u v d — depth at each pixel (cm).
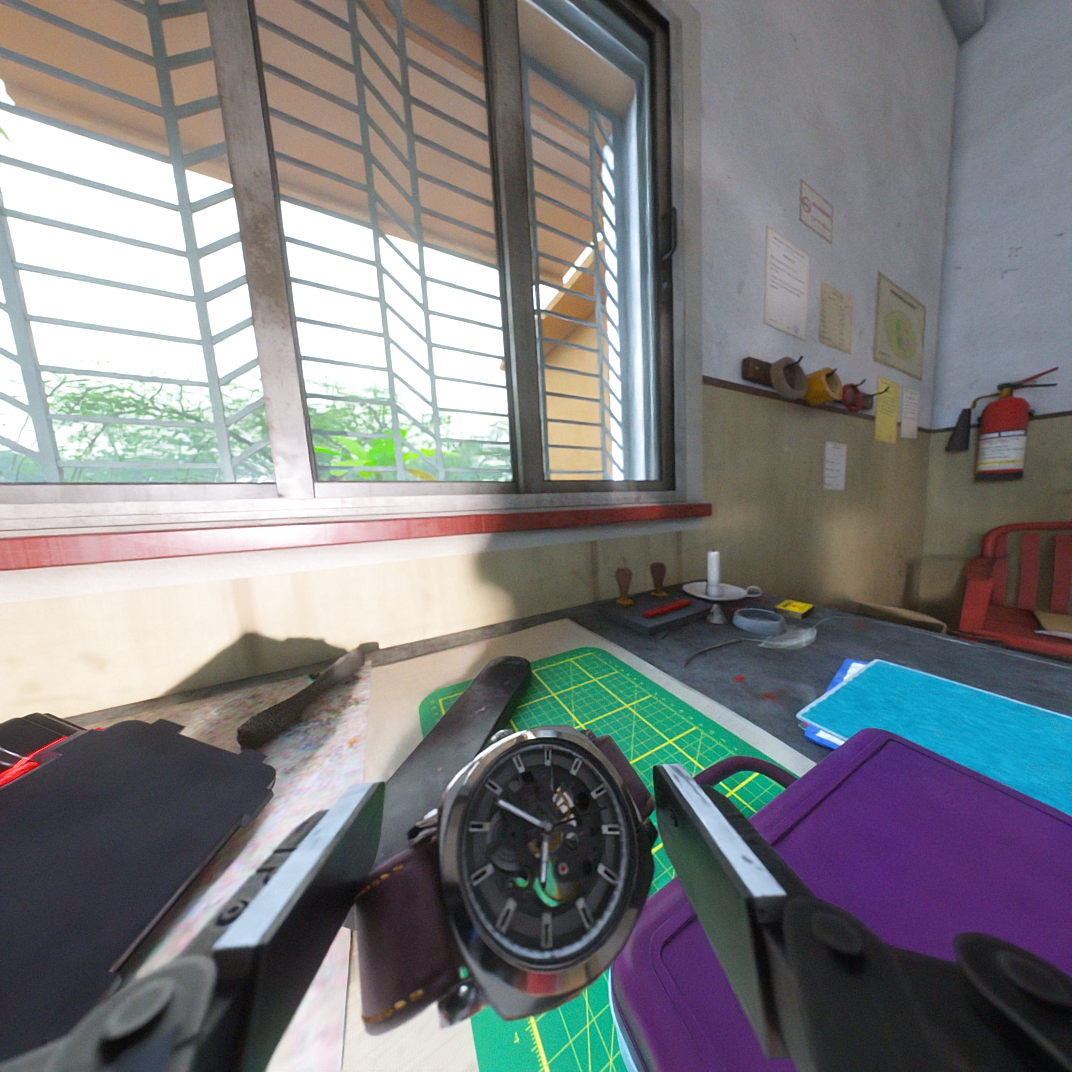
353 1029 11.7
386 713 29.5
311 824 6.7
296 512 37.7
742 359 76.1
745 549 82.0
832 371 83.0
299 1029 11.7
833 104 87.1
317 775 22.9
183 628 34.1
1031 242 118.1
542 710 28.9
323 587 39.8
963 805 15.1
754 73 71.0
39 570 29.2
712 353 70.9
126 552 29.7
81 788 15.9
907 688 29.9
